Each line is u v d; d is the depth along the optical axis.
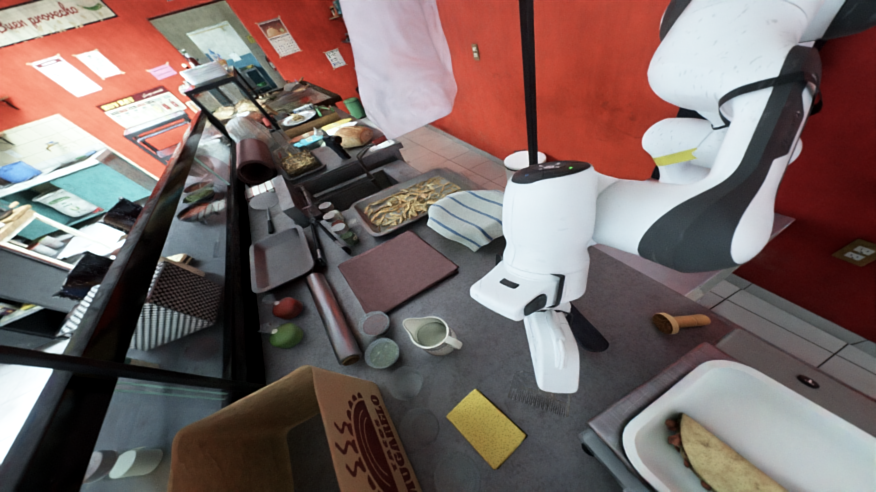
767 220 0.217
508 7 1.428
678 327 0.436
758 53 0.240
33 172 3.372
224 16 6.103
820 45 0.689
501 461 0.368
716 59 0.259
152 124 3.206
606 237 0.291
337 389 0.383
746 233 0.211
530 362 0.475
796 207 0.944
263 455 0.416
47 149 3.333
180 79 3.649
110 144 3.770
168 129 3.206
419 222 0.835
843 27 0.309
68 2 2.905
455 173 0.999
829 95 0.738
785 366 0.354
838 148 0.782
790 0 0.246
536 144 0.526
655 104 1.120
